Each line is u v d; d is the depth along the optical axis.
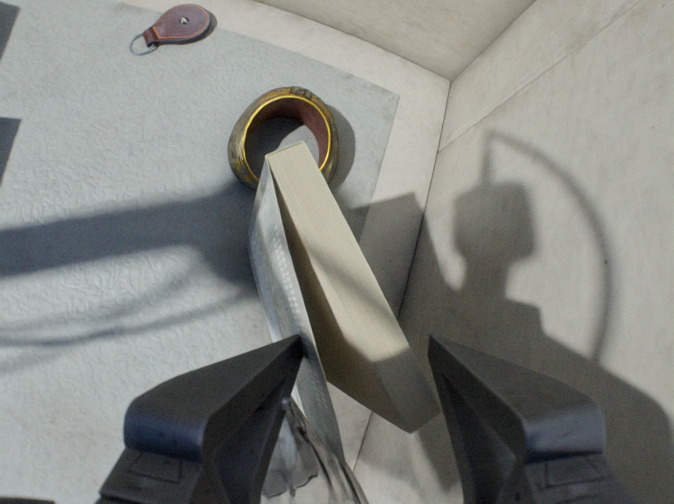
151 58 0.281
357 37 0.342
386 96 0.335
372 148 0.322
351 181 0.311
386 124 0.330
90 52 0.266
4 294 0.222
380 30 0.324
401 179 0.326
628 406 0.096
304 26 0.327
